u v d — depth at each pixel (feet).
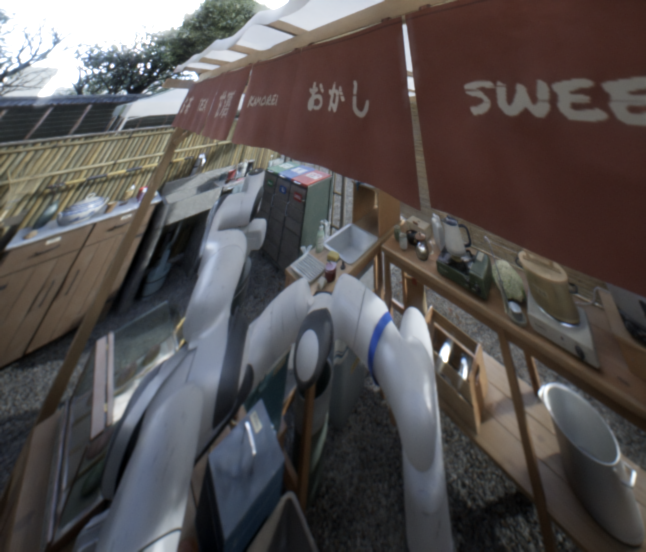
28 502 2.228
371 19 1.532
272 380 3.933
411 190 0.809
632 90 0.560
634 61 0.576
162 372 1.447
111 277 3.454
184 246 9.515
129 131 9.132
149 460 1.139
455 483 4.025
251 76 2.468
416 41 1.058
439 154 0.808
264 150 12.834
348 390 4.821
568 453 3.574
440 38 0.971
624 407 3.217
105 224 7.351
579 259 0.539
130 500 1.071
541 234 0.583
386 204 6.741
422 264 5.173
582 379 3.398
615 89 0.578
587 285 4.529
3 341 5.944
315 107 1.410
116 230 7.471
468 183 0.720
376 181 0.947
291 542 1.923
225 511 1.931
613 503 3.265
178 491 1.118
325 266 5.137
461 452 4.333
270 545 1.902
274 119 1.746
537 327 3.859
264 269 8.420
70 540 2.028
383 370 1.932
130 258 7.540
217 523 1.907
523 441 3.611
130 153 9.078
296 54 1.915
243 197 2.644
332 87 1.366
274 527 1.943
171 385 1.402
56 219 7.007
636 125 0.542
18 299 6.178
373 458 4.296
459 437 4.499
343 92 1.275
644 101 0.544
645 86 0.549
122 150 8.952
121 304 7.321
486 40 0.841
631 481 3.305
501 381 4.631
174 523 1.075
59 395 3.008
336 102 1.287
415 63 1.015
